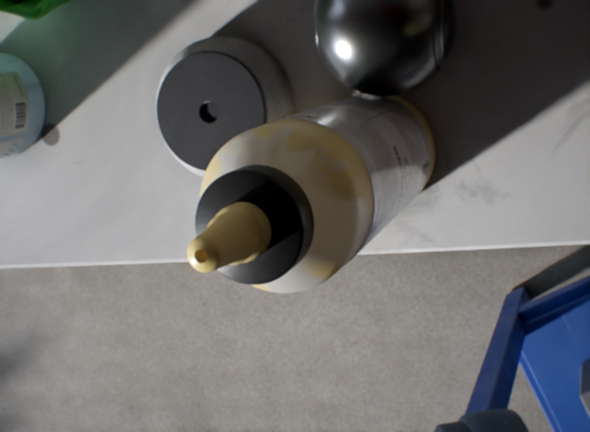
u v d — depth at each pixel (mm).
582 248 1147
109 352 1466
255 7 462
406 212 458
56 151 528
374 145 341
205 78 449
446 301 1234
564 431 1058
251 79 440
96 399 1501
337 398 1330
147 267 1399
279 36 461
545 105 420
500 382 866
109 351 1466
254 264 286
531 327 1045
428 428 1288
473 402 834
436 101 439
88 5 498
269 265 285
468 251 1206
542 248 1167
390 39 373
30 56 520
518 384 1222
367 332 1288
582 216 425
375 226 332
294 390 1354
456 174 444
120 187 517
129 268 1412
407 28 371
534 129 425
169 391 1440
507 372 905
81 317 1471
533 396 1218
